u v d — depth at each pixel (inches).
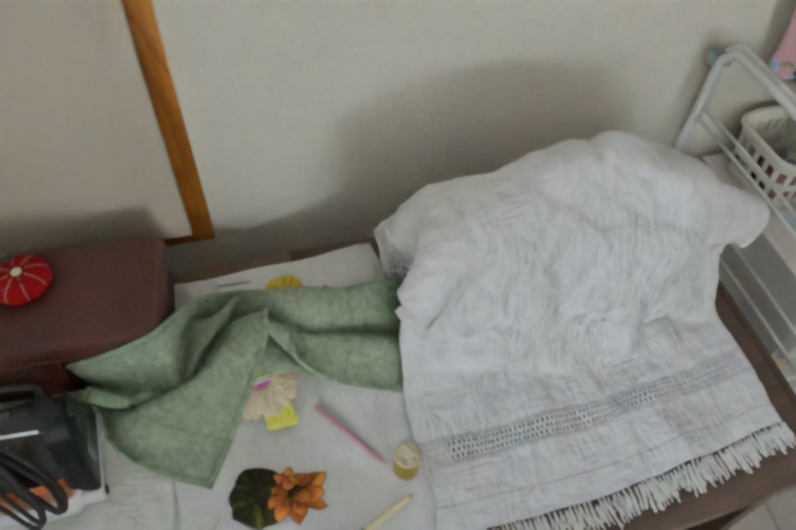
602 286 31.20
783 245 42.36
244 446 31.85
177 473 30.57
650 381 34.08
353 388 33.94
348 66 35.56
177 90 34.19
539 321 32.20
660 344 34.92
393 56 35.77
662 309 34.28
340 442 32.01
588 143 29.89
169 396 31.24
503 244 28.89
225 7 31.35
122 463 31.04
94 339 30.88
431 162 42.75
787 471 30.93
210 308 36.25
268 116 36.82
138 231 39.37
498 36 36.43
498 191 29.22
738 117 46.71
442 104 39.20
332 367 34.15
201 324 34.35
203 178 39.17
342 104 37.41
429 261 28.33
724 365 34.73
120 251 34.44
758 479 30.74
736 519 38.27
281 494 29.31
